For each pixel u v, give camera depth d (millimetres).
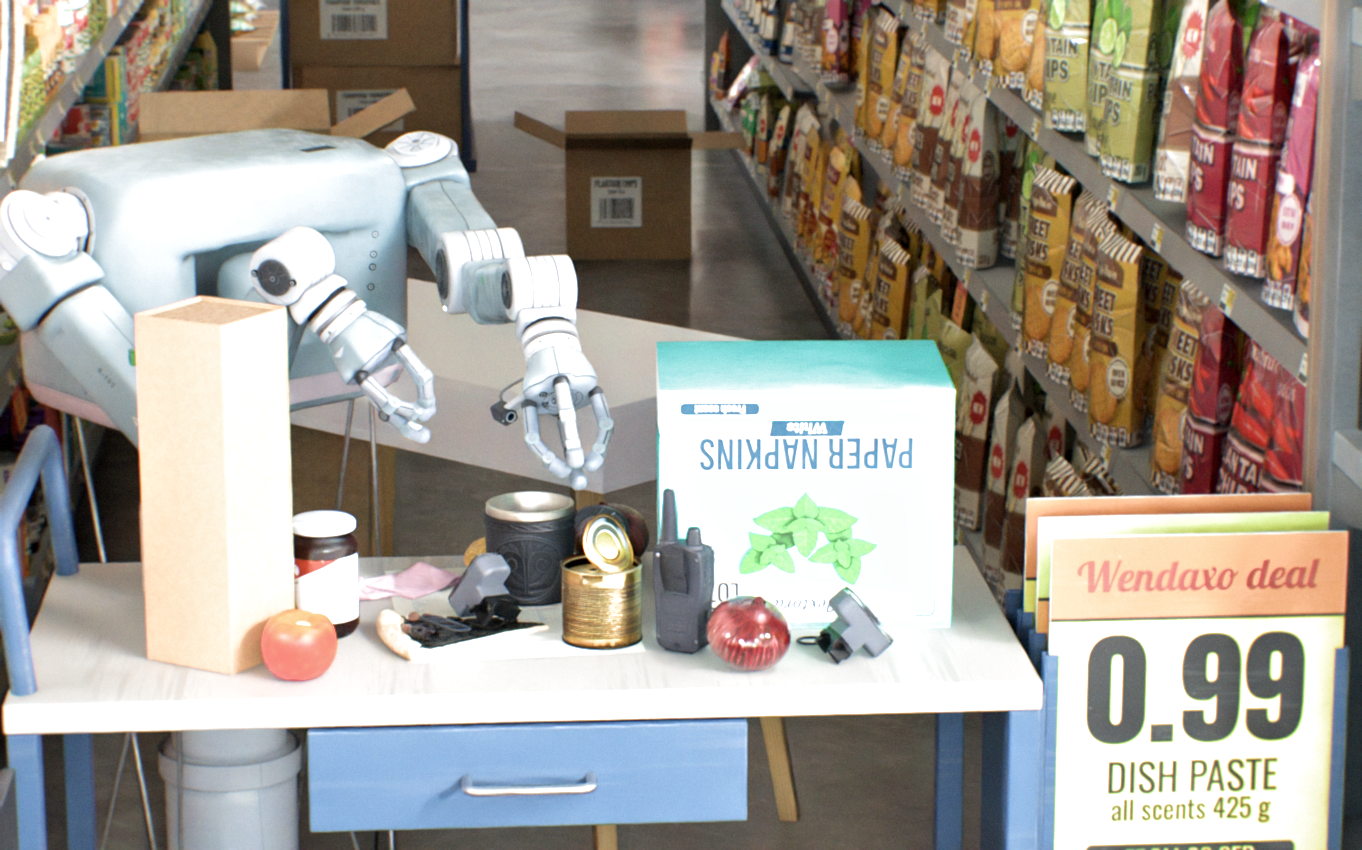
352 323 3645
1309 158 4243
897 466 3524
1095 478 5829
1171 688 3496
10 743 3335
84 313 3836
